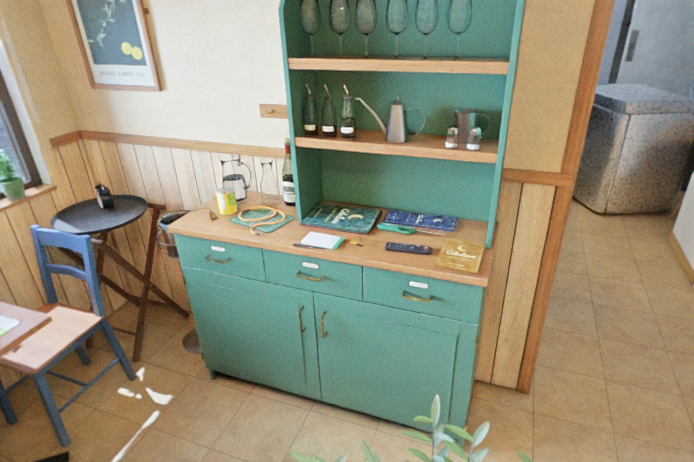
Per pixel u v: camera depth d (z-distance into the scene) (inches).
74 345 80.18
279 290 74.04
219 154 88.53
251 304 77.75
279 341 79.51
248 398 89.02
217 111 84.20
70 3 83.89
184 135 89.43
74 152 98.51
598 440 78.64
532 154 67.99
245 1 72.91
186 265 79.28
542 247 73.98
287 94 66.43
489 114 66.37
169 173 95.35
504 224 74.49
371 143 65.64
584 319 107.18
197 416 85.56
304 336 76.87
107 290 112.04
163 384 92.91
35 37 87.48
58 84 93.03
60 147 95.35
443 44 64.30
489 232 65.04
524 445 78.17
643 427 80.70
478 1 60.43
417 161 73.52
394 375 73.39
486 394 88.20
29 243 91.99
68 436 80.69
